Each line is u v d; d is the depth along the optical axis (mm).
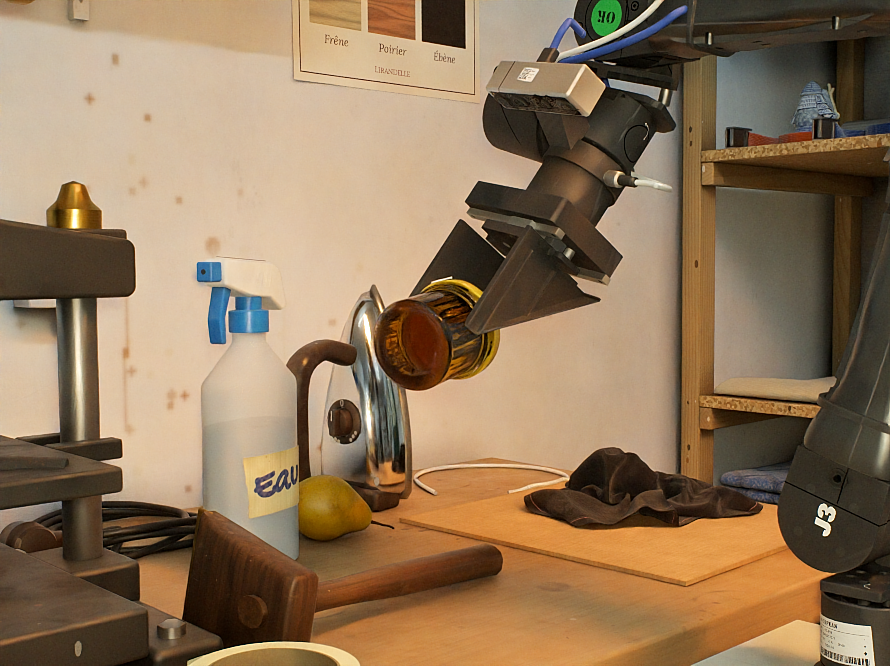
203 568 760
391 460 1186
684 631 802
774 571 944
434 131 1453
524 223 759
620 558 971
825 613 684
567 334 1644
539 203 754
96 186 1147
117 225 1164
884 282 645
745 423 1833
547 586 904
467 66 1486
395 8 1400
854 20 654
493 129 855
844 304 2097
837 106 2089
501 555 926
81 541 799
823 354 2140
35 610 684
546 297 767
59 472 666
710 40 729
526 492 1255
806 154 1637
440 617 826
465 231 801
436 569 858
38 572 769
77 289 766
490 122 854
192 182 1220
